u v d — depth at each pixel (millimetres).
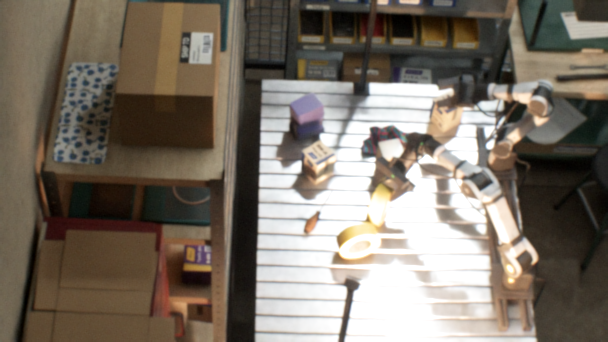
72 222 2676
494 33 4567
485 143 3502
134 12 2705
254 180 4820
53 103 2873
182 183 2647
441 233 3571
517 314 3376
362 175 3720
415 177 3721
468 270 3494
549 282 4499
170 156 2676
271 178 3705
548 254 4588
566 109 4782
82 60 2872
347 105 3915
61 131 2717
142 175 2638
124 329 2460
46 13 2725
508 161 3659
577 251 4598
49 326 2459
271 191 3671
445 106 3644
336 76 4687
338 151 3783
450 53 4510
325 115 3884
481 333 3333
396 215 3615
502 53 4820
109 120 2742
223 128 2734
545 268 4543
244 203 4741
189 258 3078
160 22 2684
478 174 3302
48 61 2781
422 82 4747
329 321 3358
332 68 4716
